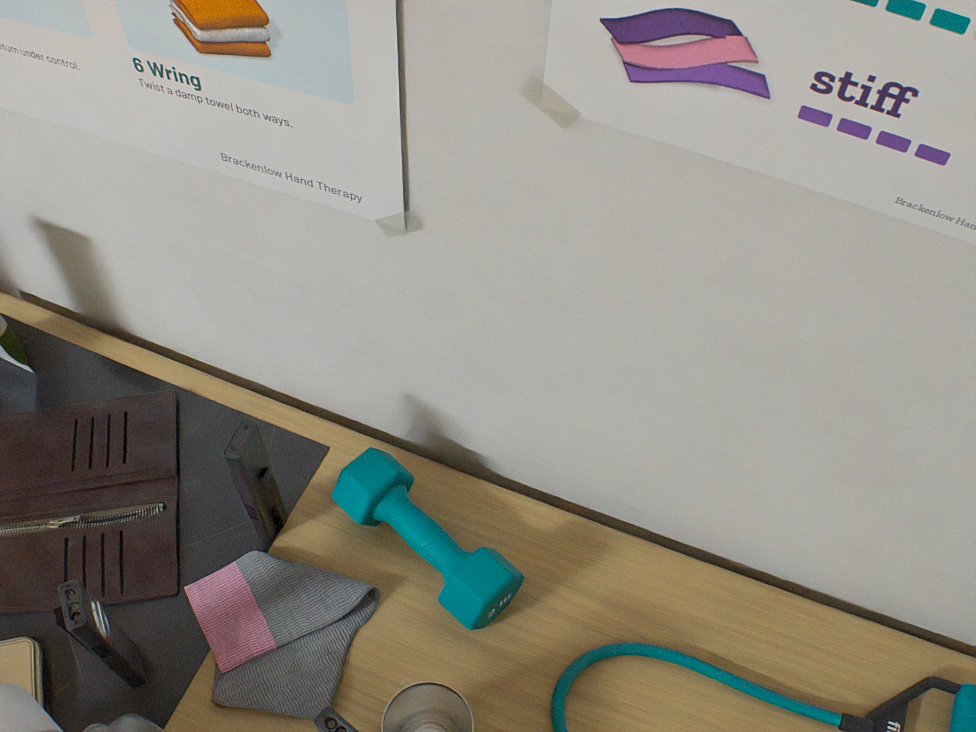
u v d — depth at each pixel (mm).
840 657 693
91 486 747
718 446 638
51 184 716
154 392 804
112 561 704
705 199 471
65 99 610
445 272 606
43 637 670
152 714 641
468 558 674
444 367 697
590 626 703
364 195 571
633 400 635
